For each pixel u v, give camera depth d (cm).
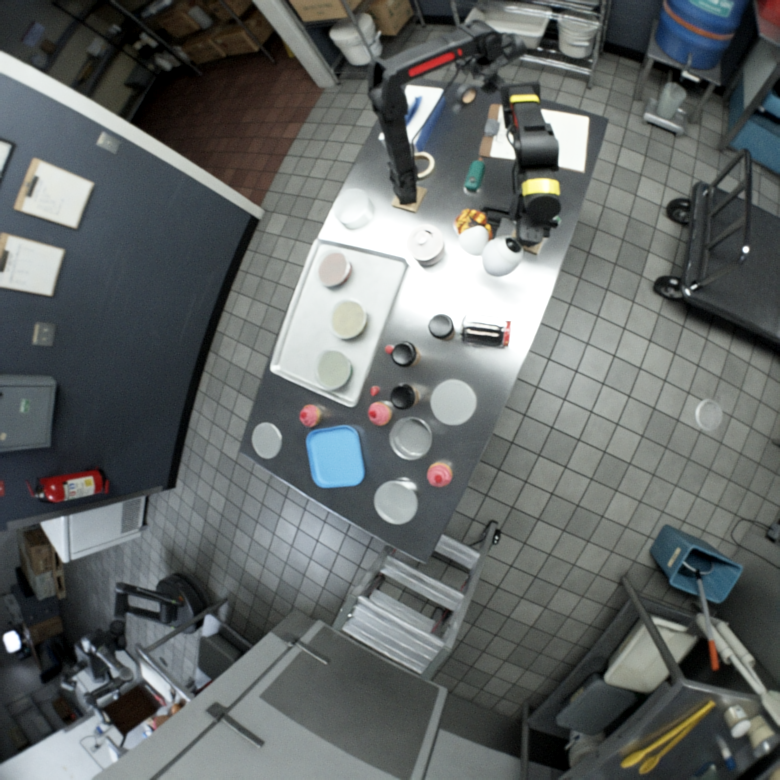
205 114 245.0
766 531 128.7
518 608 170.9
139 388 184.3
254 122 224.9
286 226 211.9
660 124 137.8
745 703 60.0
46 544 320.4
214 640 197.5
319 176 205.3
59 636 393.9
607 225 157.0
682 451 147.2
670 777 64.7
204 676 217.8
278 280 212.9
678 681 72.5
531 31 146.9
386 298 98.6
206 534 235.0
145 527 257.4
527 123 47.9
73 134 86.9
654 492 151.4
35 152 76.0
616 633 135.2
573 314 163.9
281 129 216.3
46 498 136.7
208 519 233.6
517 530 172.0
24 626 305.8
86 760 139.4
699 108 121.9
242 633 228.9
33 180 80.5
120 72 243.4
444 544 153.8
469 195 91.7
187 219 167.2
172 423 221.1
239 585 226.8
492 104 88.8
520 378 172.0
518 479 172.2
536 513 169.4
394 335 98.3
